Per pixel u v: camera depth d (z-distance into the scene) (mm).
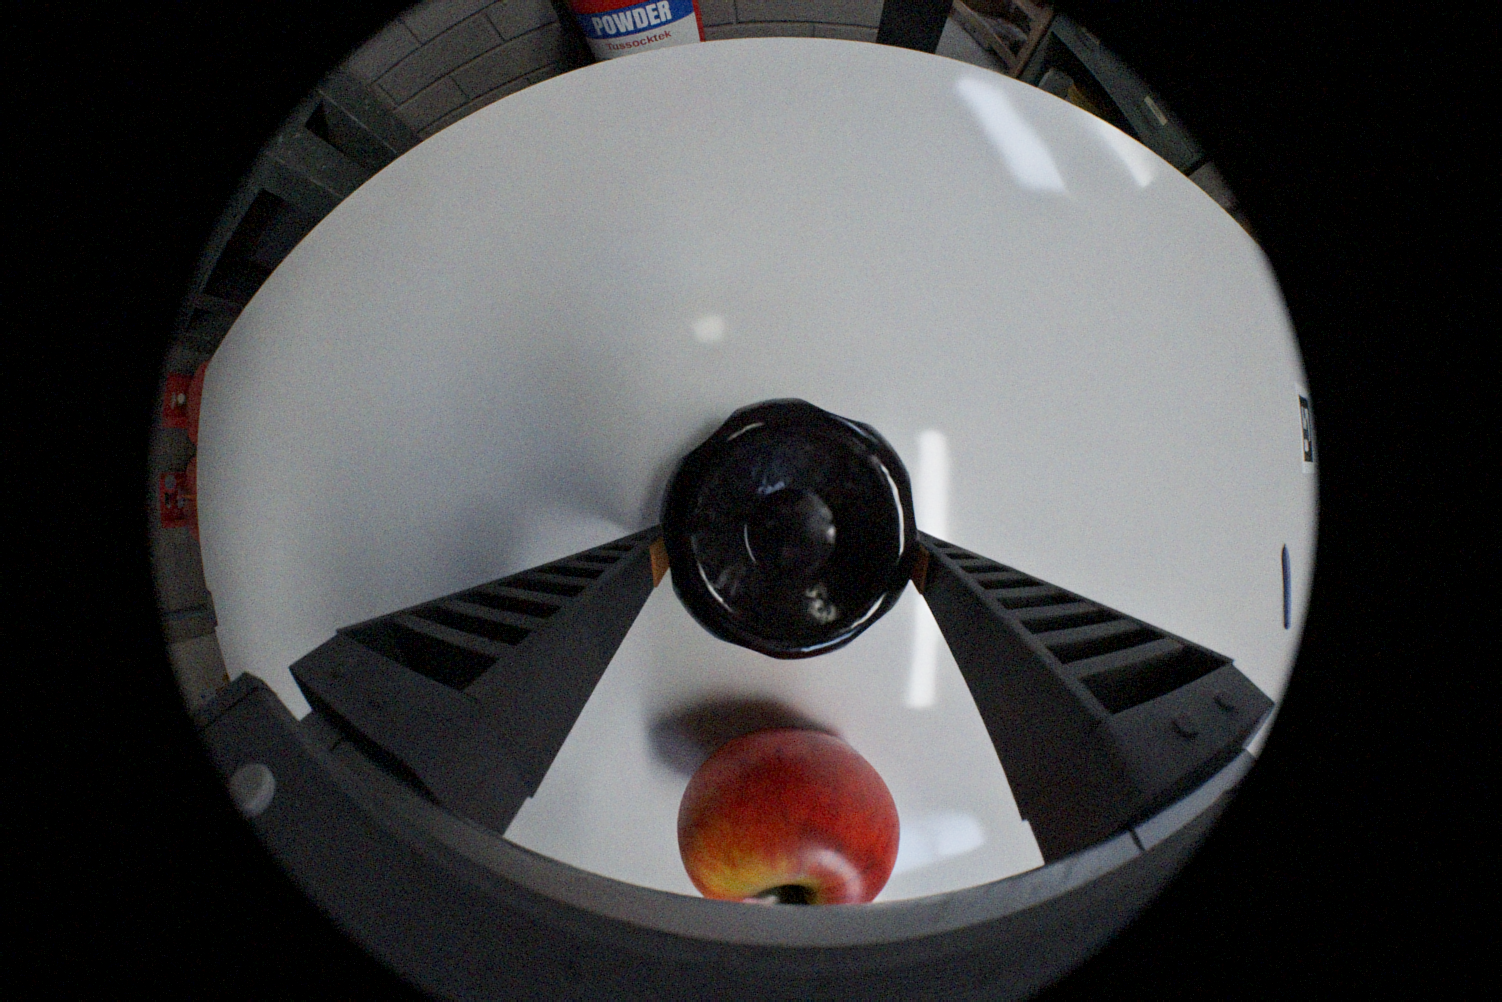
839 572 88
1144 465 106
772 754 91
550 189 124
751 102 114
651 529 108
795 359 119
